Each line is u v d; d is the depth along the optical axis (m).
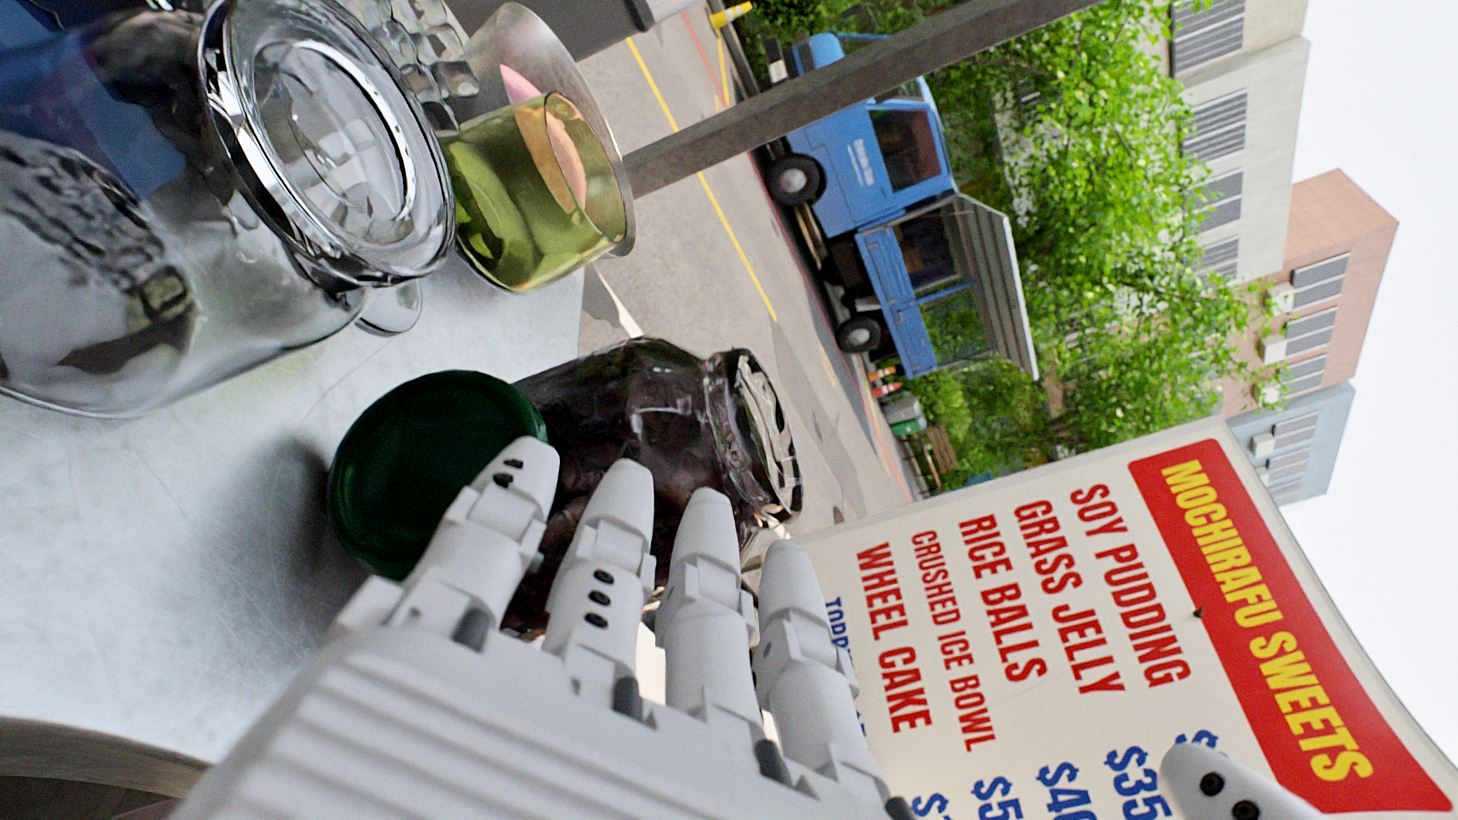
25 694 0.239
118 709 0.258
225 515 0.321
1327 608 1.690
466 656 0.076
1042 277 13.935
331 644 0.075
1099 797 1.658
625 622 0.114
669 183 0.826
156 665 0.273
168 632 0.281
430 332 0.500
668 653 0.126
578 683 0.094
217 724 0.287
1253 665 1.685
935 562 2.128
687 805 0.062
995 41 0.739
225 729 0.290
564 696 0.079
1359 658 1.614
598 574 0.121
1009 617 1.965
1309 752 1.555
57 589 0.253
